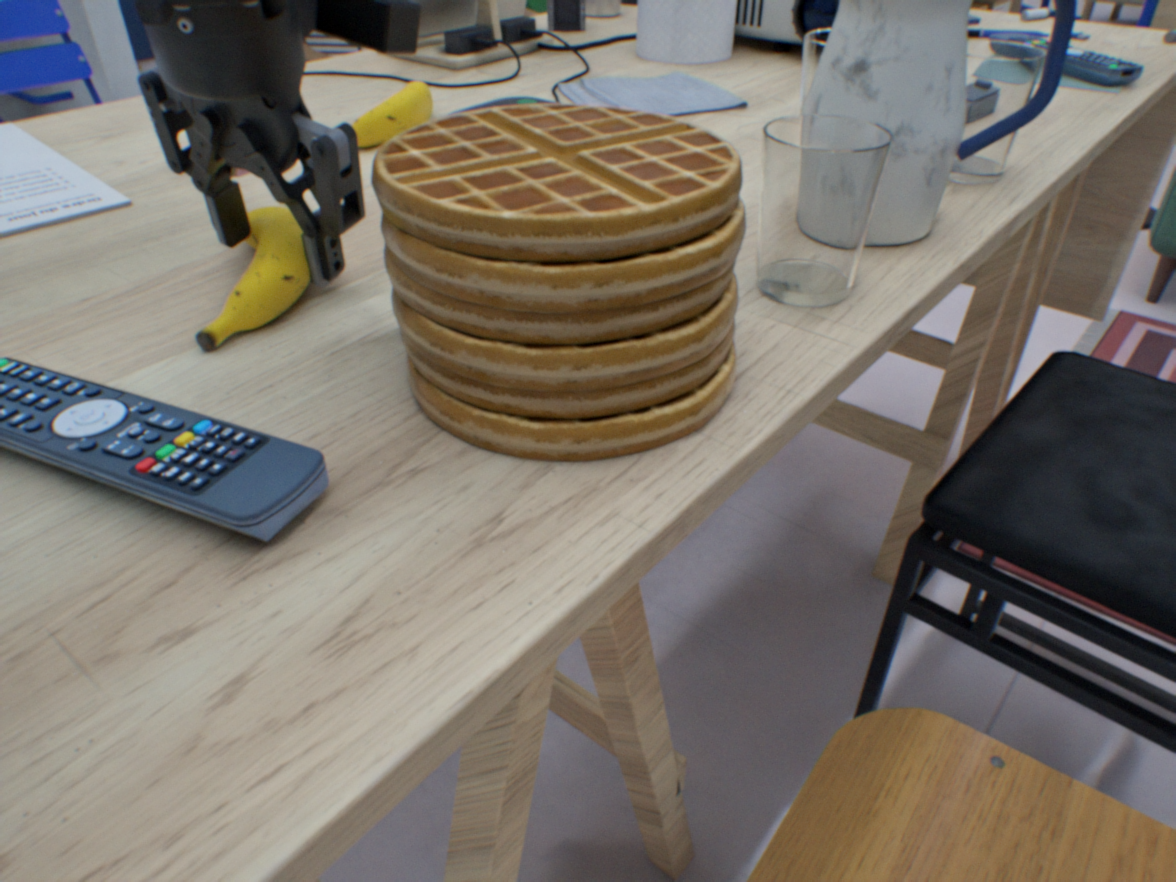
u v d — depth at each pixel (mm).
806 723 1160
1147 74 1011
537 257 345
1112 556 730
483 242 344
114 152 765
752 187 693
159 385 448
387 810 274
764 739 1140
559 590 328
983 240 606
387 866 1001
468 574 335
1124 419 890
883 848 548
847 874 538
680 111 862
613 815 1052
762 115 866
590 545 348
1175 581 705
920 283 548
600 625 584
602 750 1126
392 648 305
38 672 296
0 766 267
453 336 376
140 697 288
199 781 262
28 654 303
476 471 388
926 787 583
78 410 390
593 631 601
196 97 432
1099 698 754
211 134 469
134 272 561
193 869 240
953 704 1185
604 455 393
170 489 345
